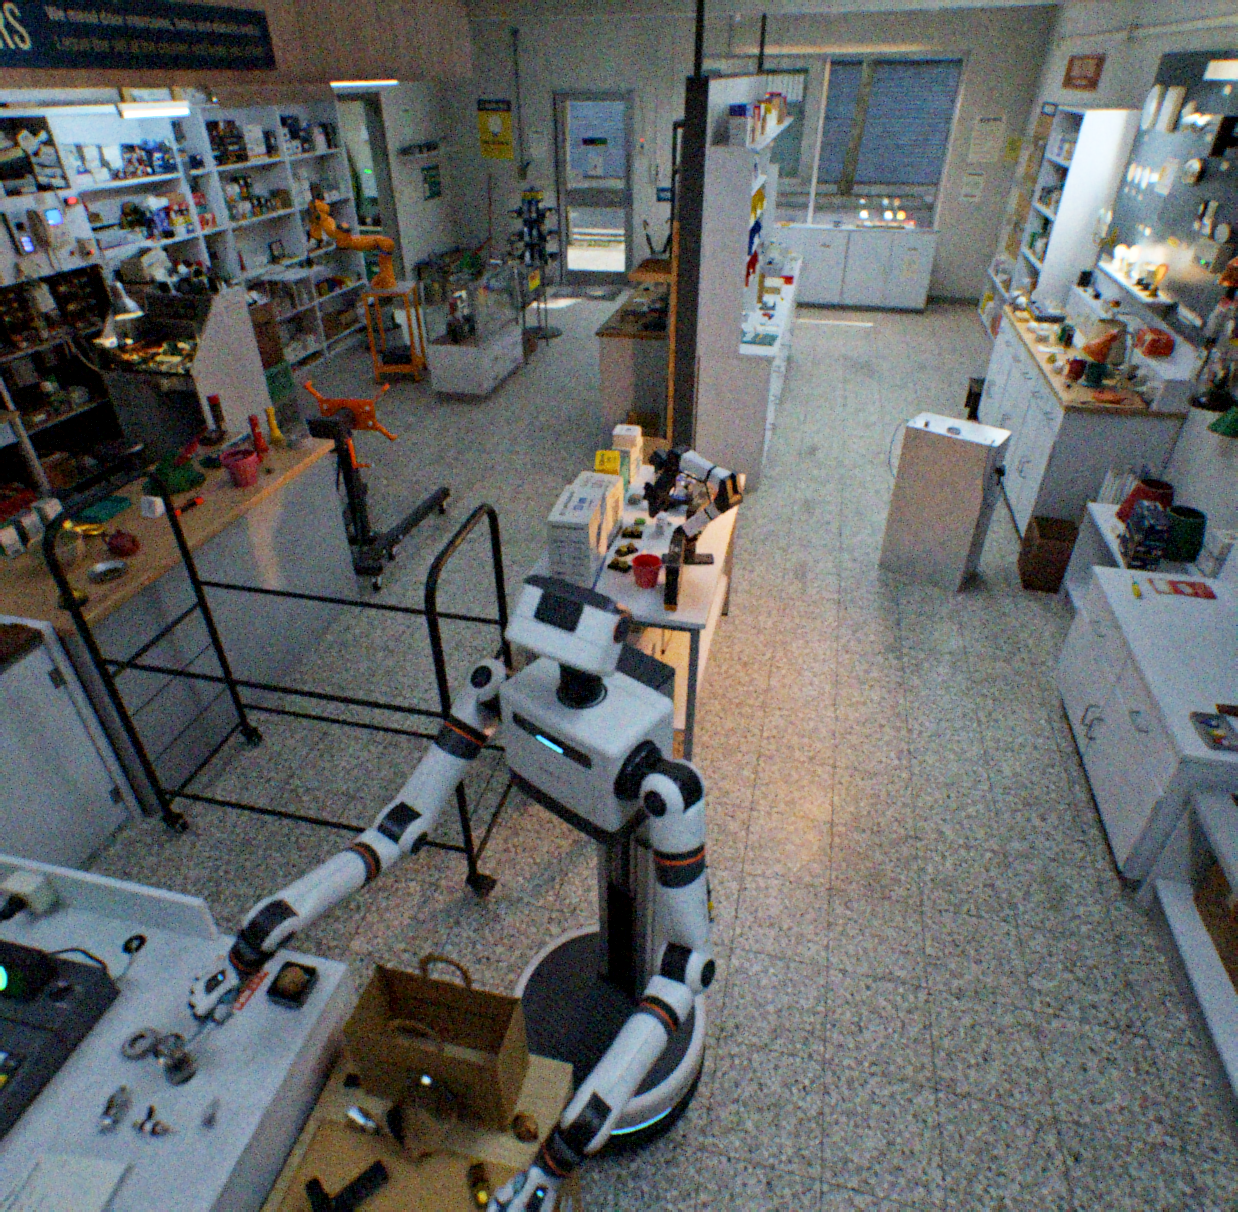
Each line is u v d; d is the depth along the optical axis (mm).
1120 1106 2181
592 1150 1202
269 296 6665
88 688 2716
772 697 3597
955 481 4033
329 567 3979
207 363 5119
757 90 6233
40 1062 1339
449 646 3929
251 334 5483
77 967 1446
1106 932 2612
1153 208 4648
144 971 1527
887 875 2801
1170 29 4873
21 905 1575
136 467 5533
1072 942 2583
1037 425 4558
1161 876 2588
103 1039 1421
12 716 2465
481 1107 1373
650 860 1803
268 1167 1357
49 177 4786
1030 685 3653
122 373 5158
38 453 5039
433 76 6231
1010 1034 2339
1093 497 4318
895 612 4147
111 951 1562
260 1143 1323
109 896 1580
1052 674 3717
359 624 4088
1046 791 3119
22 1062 1323
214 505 3252
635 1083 1274
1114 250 5176
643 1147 2099
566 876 2809
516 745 1546
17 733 2489
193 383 5043
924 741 3356
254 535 3387
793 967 2517
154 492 3346
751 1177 2042
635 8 6364
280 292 7053
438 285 9604
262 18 4351
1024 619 4087
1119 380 4404
